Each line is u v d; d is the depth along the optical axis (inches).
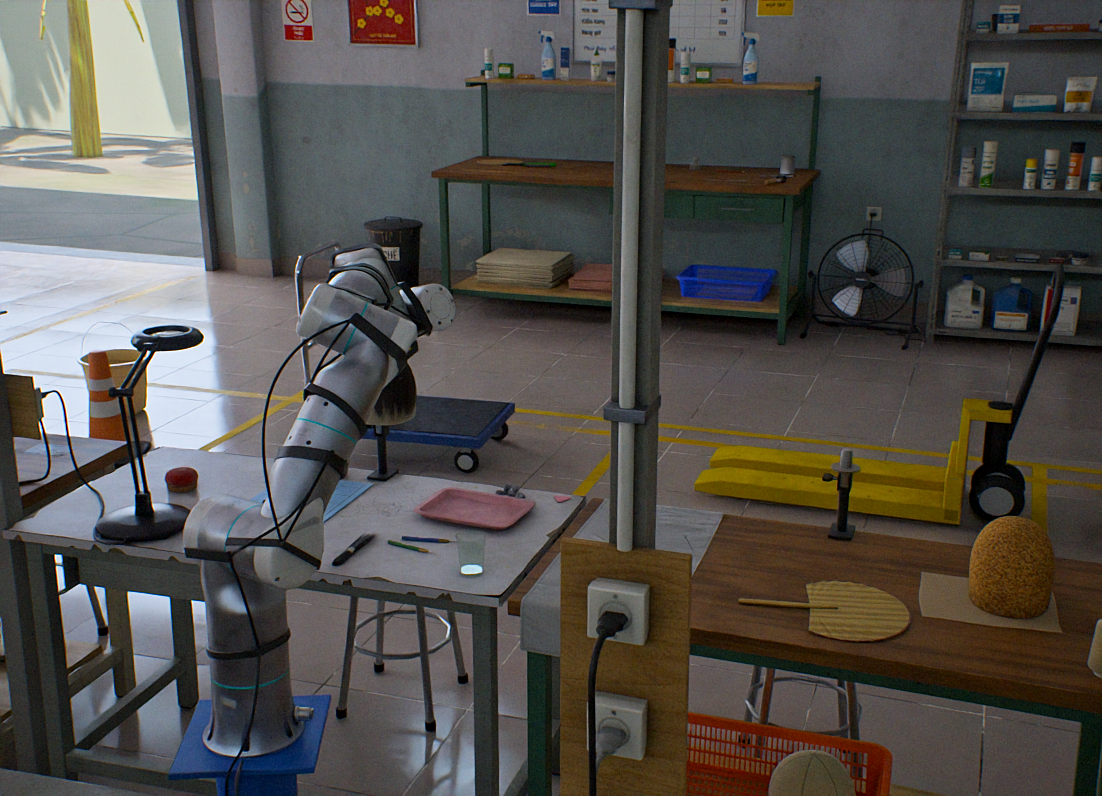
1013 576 99.03
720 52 292.12
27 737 124.80
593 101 304.47
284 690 87.30
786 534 114.46
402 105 319.51
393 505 120.62
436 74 314.47
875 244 294.22
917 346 277.38
